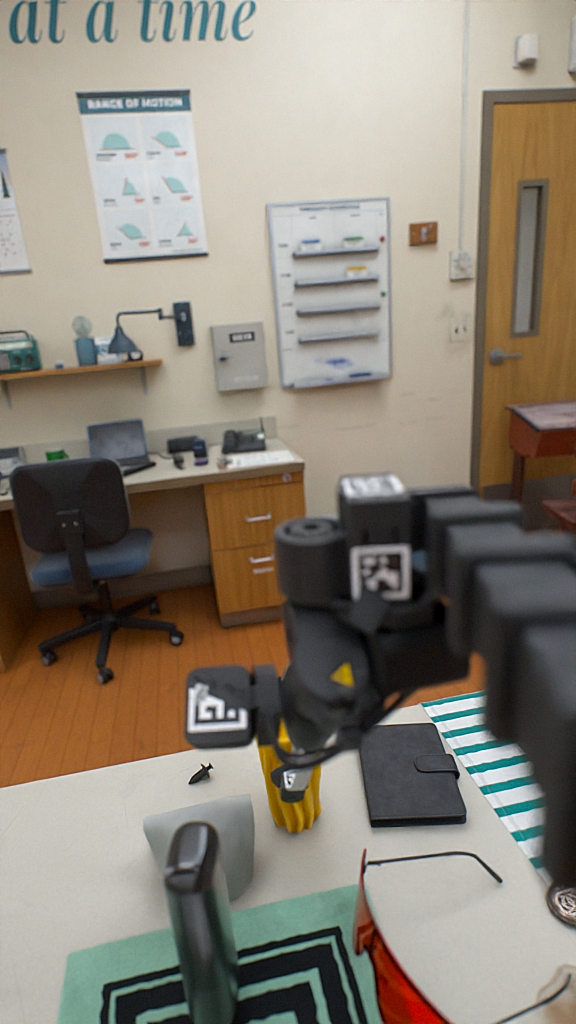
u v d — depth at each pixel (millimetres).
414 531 326
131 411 2609
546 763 135
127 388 2574
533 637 165
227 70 2267
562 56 2480
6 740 1879
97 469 1935
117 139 2268
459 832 565
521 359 2877
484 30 2392
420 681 295
